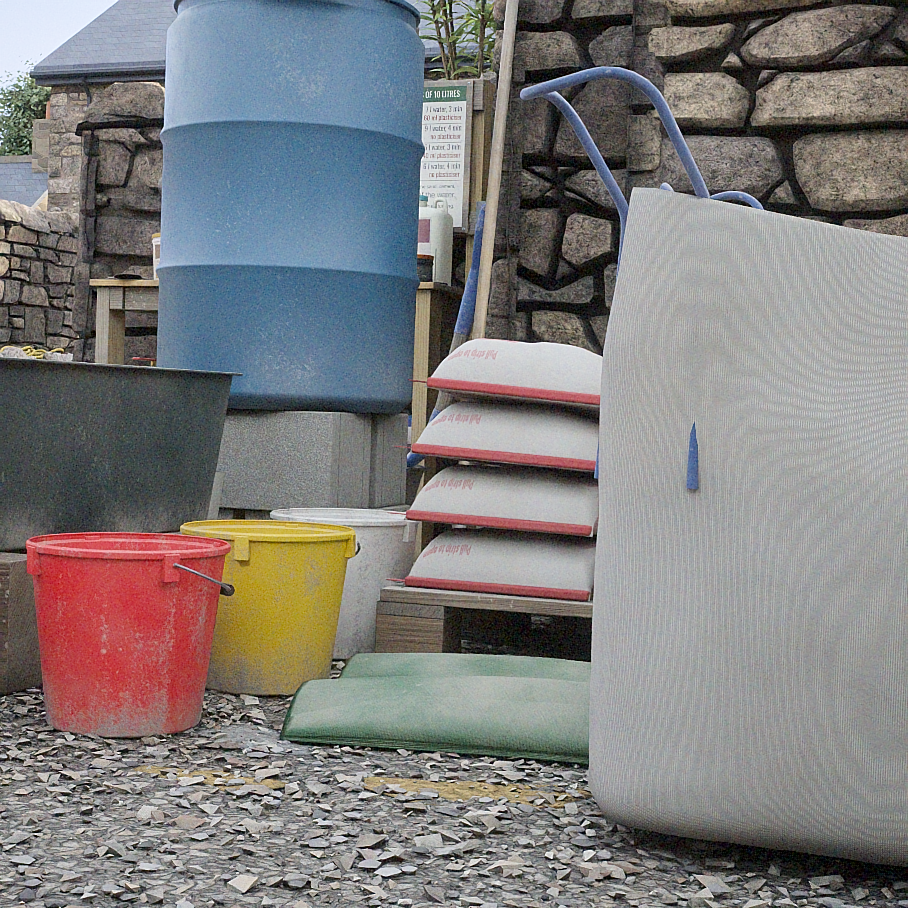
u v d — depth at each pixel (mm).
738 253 1521
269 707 2298
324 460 3266
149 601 2017
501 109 3607
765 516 1497
